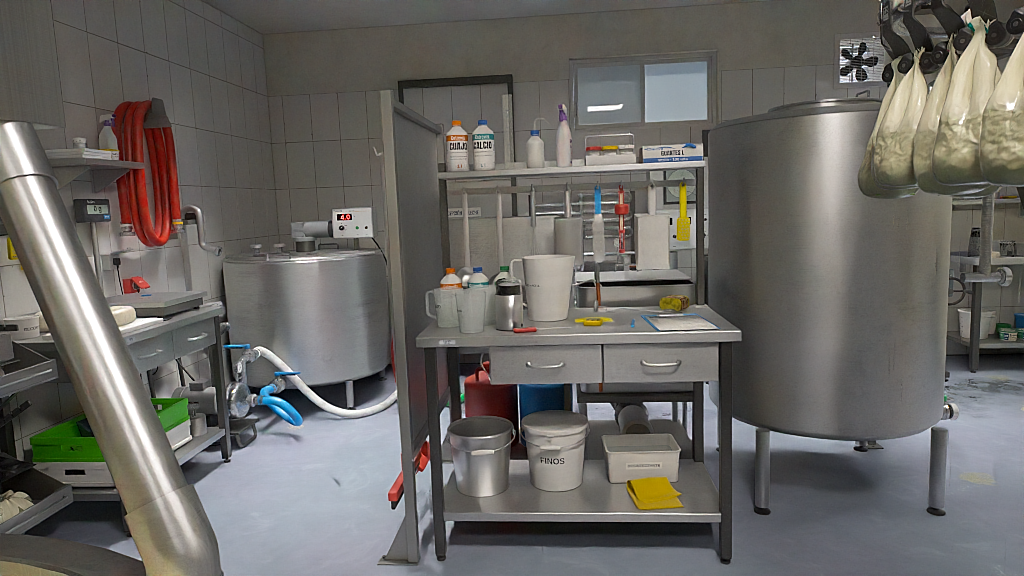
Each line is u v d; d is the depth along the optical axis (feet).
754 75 17.312
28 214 2.657
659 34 17.397
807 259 8.649
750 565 8.059
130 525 2.500
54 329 2.601
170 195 13.025
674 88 17.891
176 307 11.006
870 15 16.881
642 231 9.160
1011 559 7.965
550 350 7.963
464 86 18.018
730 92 17.418
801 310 8.763
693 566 8.087
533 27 17.662
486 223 9.873
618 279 10.550
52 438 9.509
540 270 8.591
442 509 8.332
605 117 18.055
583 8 17.110
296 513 9.938
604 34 17.521
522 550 8.619
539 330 8.126
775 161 8.751
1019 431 12.085
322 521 9.648
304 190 18.777
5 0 2.718
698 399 9.517
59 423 10.652
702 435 9.577
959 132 3.933
